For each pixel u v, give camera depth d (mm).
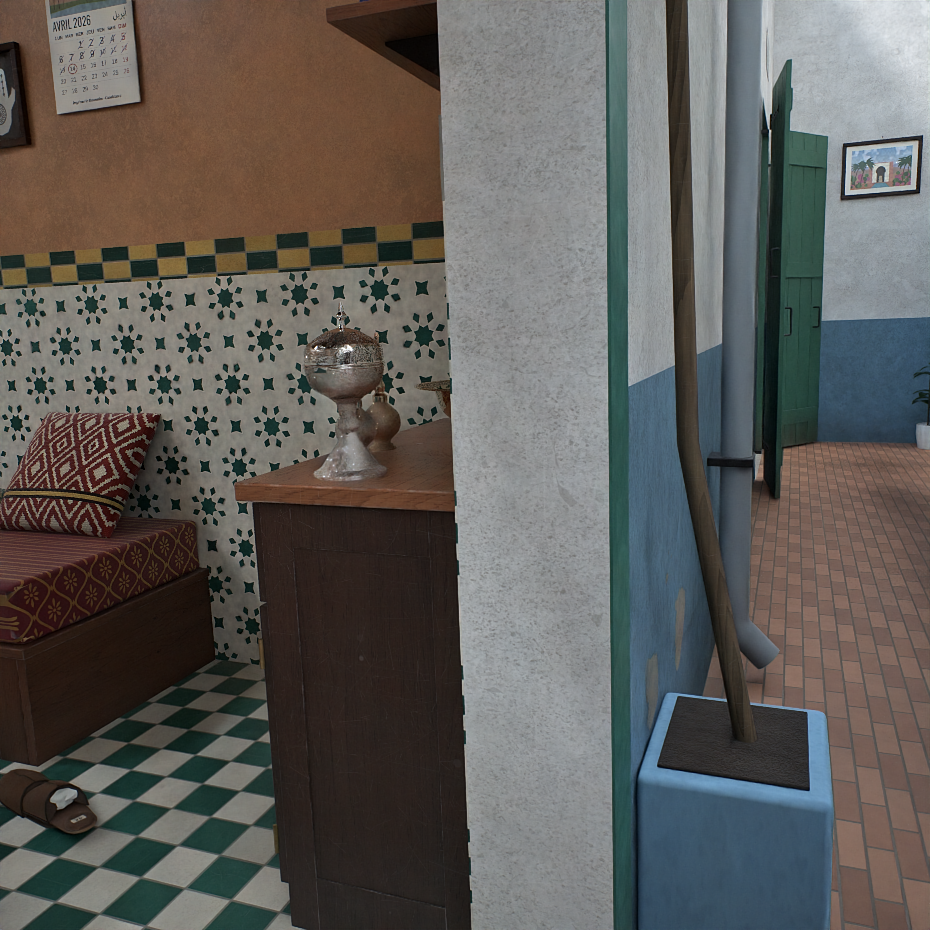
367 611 1263
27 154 2506
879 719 2051
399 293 2152
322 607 1291
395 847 1317
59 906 1489
